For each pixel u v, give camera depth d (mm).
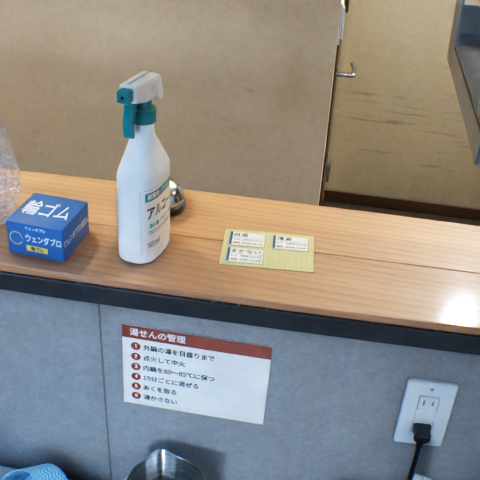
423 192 3691
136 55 2155
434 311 995
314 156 2234
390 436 1105
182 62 2146
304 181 2282
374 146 3608
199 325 1050
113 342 1092
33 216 1049
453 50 742
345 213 1201
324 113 2160
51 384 1158
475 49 721
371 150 3622
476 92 618
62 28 2144
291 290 1020
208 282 1026
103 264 1049
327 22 2021
